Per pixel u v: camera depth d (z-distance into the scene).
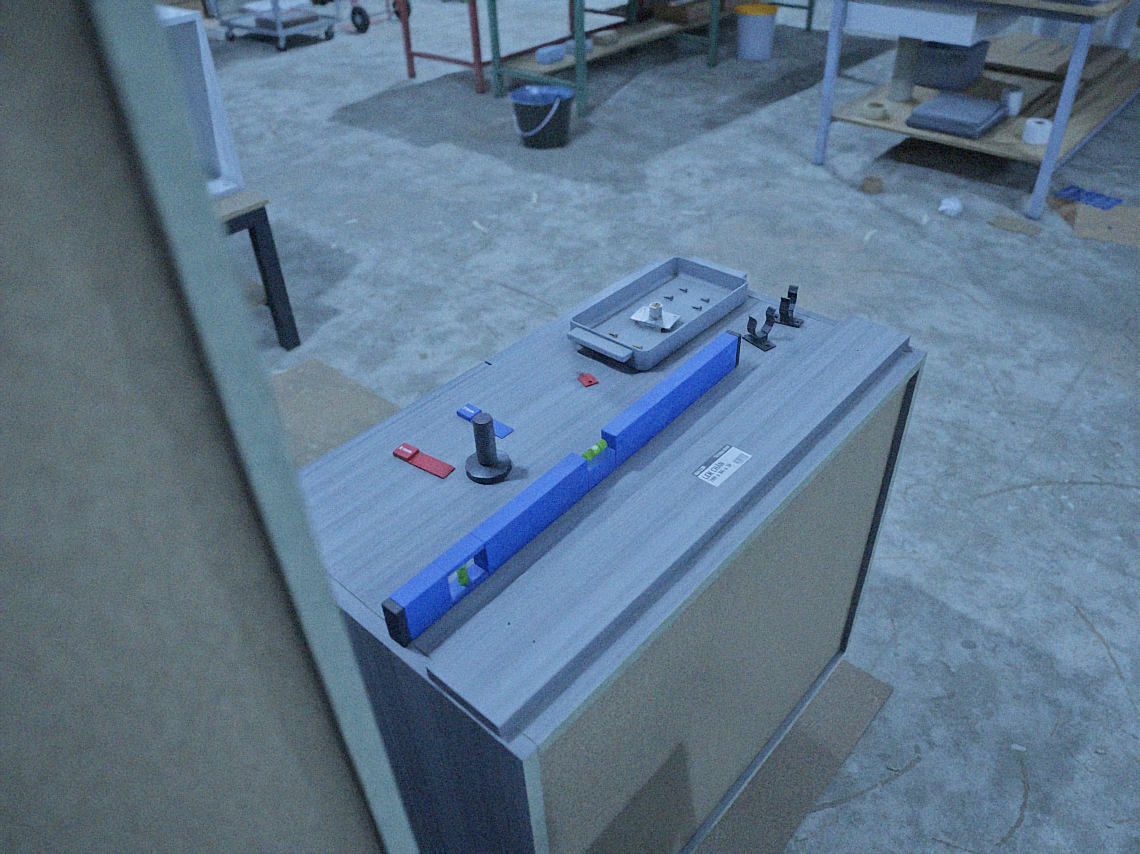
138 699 0.324
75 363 0.256
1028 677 1.595
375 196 3.688
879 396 1.064
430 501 0.940
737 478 0.923
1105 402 2.287
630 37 5.139
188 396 0.291
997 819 1.375
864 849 1.350
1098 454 2.112
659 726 0.941
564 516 0.912
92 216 0.243
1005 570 1.817
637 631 0.784
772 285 2.890
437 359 2.596
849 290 2.843
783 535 1.007
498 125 4.411
